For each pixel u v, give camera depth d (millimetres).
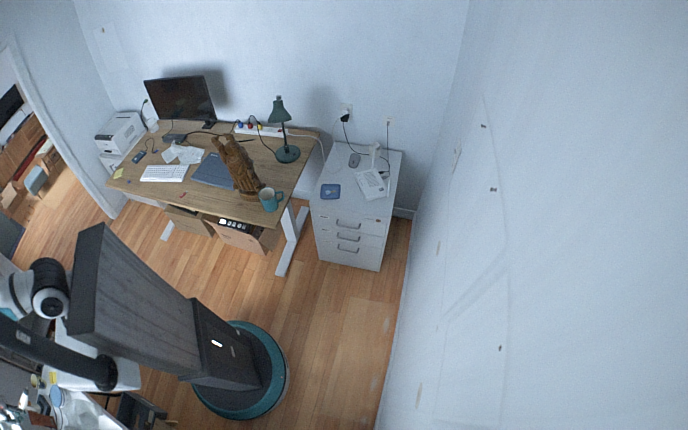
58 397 590
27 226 2078
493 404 308
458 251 743
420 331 996
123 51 1389
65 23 985
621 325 141
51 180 2569
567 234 259
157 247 2038
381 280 1940
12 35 532
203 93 1395
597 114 210
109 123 1775
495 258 471
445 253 900
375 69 1338
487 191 586
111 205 2109
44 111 1122
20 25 565
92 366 338
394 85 1389
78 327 338
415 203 2096
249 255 2033
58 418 564
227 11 1163
